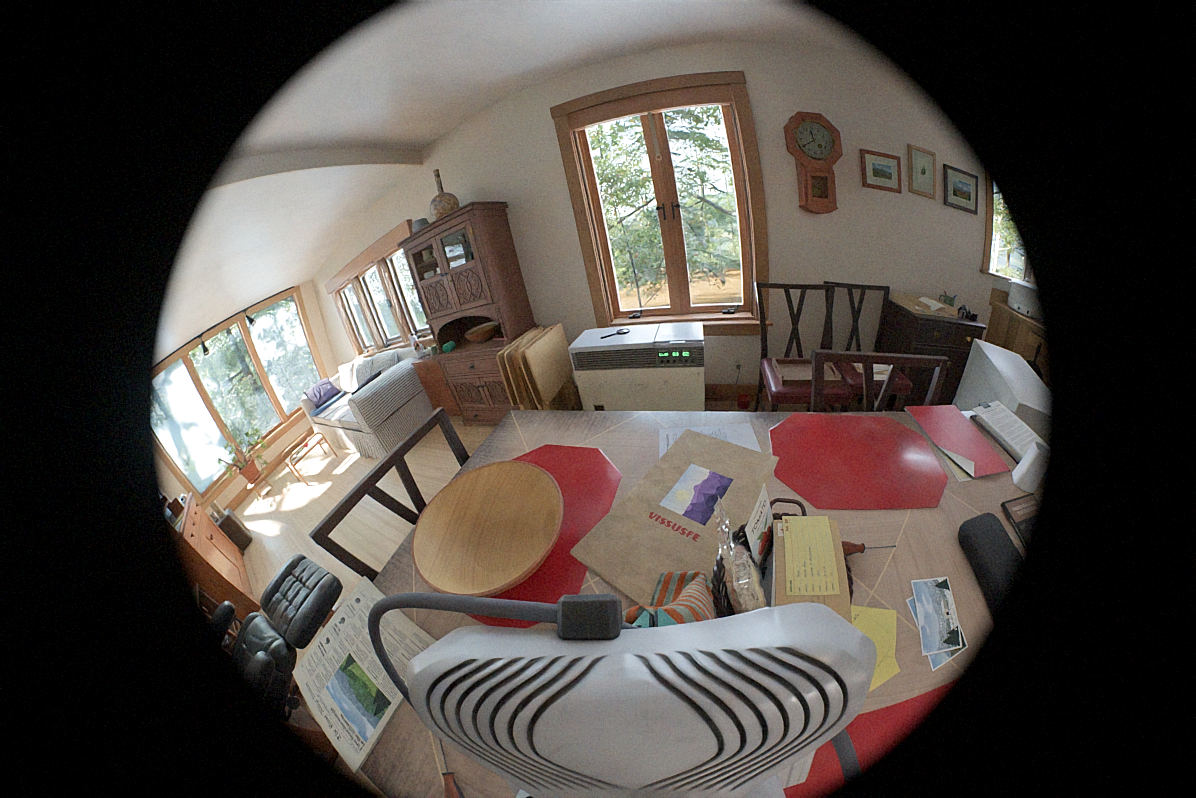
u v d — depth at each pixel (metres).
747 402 1.891
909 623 0.197
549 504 0.516
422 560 0.402
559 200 1.598
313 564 0.830
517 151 1.444
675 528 0.483
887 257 1.126
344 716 0.180
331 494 1.889
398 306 2.525
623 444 0.713
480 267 1.616
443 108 1.085
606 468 0.649
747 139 1.075
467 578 0.418
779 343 1.709
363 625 0.343
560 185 1.537
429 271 1.933
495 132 1.378
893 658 0.172
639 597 0.383
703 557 0.422
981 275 0.788
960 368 0.943
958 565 0.209
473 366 2.028
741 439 0.639
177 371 0.994
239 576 0.854
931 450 0.416
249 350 1.983
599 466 0.659
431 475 1.935
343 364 3.256
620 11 0.548
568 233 1.716
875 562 0.303
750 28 0.567
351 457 2.383
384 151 1.231
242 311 1.736
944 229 0.817
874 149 0.799
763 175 1.180
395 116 0.938
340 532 1.493
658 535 0.478
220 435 1.699
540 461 0.711
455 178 1.626
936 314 0.938
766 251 1.415
